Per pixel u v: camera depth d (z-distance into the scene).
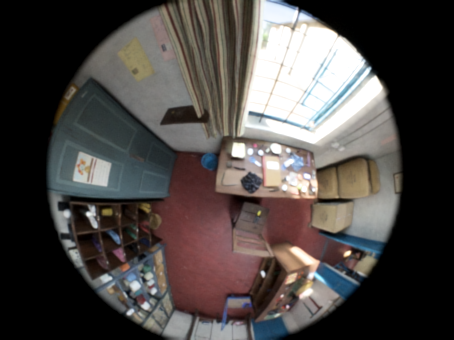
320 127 0.657
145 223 1.078
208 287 1.101
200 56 0.214
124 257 0.460
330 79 0.277
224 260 1.321
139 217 1.031
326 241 1.167
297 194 0.862
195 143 1.368
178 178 1.730
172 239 1.439
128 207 0.915
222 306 0.838
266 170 0.910
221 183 0.917
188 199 1.632
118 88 0.284
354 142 0.425
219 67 0.266
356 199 0.697
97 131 0.286
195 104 0.482
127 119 0.577
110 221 0.527
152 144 1.063
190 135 1.145
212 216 1.551
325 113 0.521
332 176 1.031
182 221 1.535
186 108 0.635
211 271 1.248
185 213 1.571
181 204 1.612
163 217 1.552
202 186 1.681
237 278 1.176
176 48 0.140
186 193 1.659
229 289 1.076
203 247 1.404
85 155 0.212
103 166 0.406
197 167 1.767
